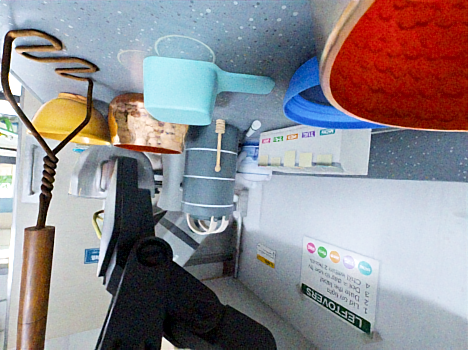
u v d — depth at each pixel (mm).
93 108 374
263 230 787
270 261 738
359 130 391
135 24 179
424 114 93
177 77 228
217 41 193
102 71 271
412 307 399
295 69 229
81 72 267
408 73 97
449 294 357
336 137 365
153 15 167
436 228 377
